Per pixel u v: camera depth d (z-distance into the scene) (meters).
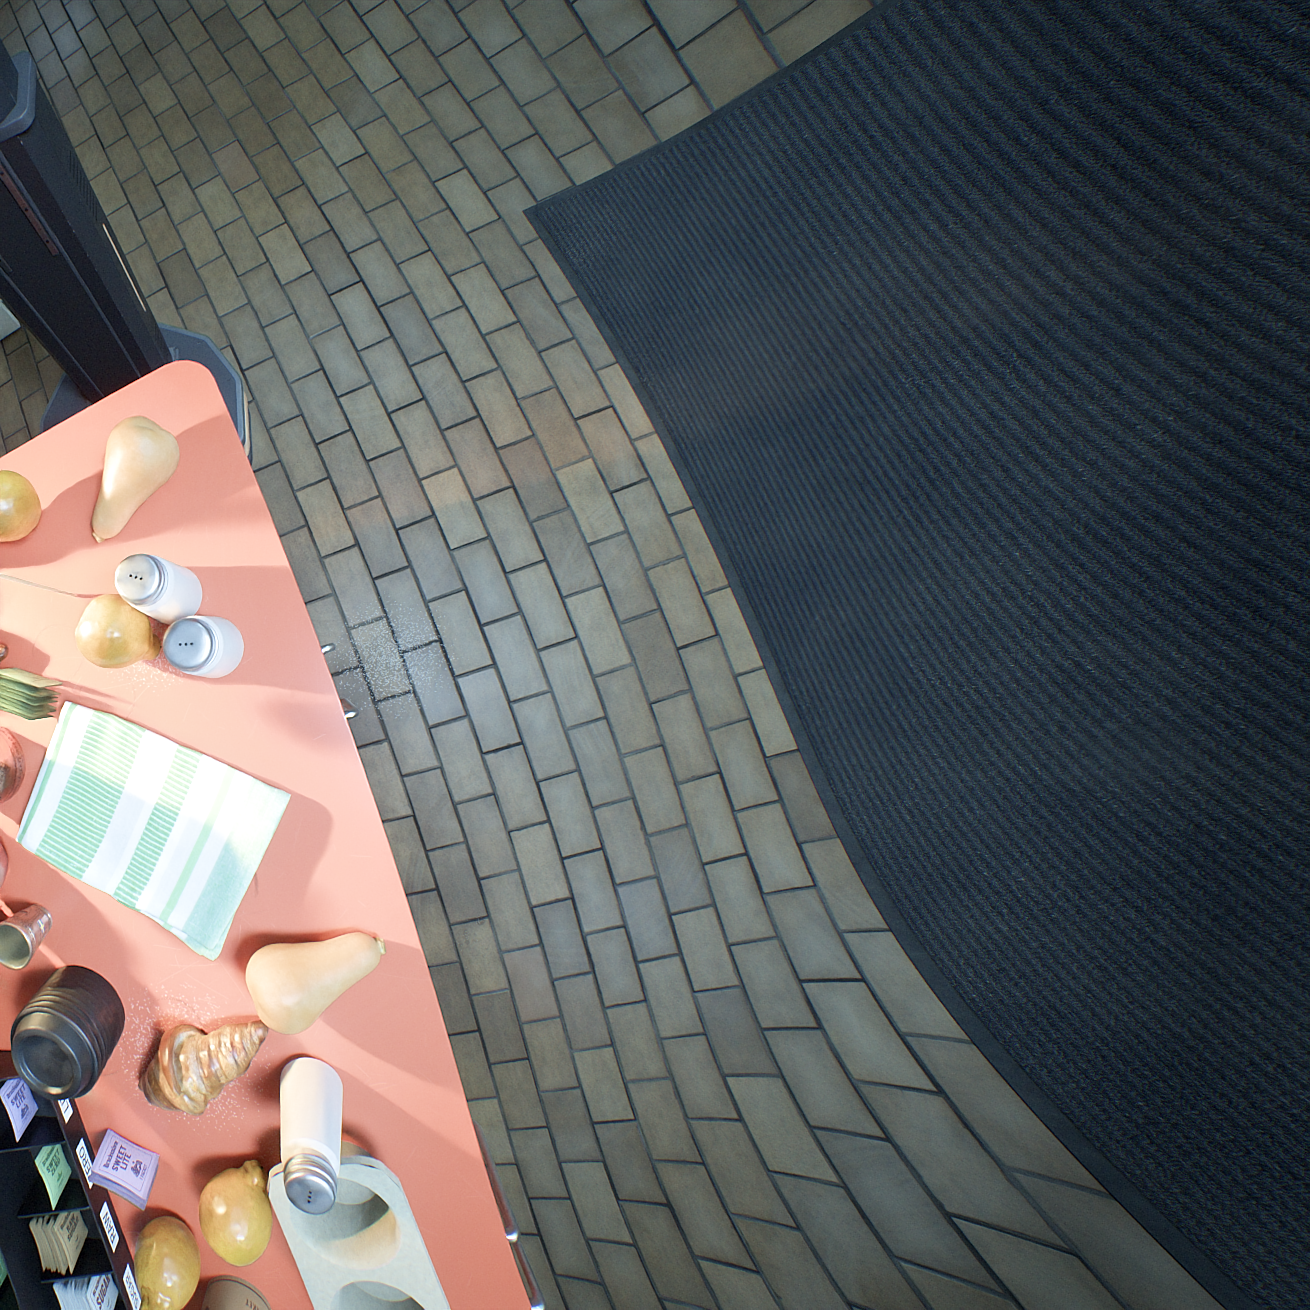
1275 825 0.684
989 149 0.770
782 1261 0.830
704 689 0.900
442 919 1.085
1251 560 0.690
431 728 1.109
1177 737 0.699
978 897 0.746
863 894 0.792
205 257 1.324
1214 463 0.699
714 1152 0.860
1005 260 0.756
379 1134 0.365
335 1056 0.381
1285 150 0.707
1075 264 0.738
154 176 1.386
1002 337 0.752
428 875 1.101
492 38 1.039
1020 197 0.757
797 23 0.853
